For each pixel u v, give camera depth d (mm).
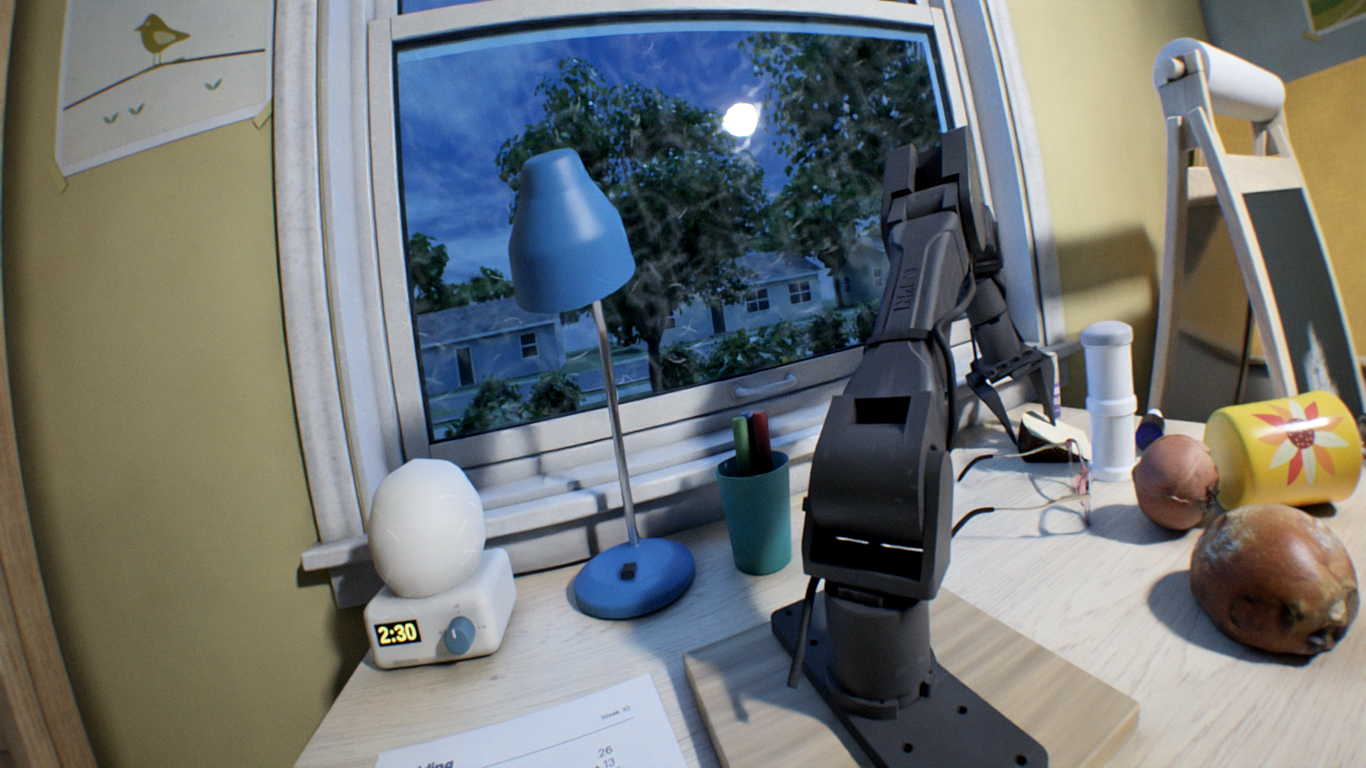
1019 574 326
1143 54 934
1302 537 164
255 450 468
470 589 366
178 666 422
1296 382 367
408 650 346
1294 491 231
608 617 404
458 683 333
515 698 313
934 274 322
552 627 406
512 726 283
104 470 407
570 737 270
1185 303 510
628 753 253
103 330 412
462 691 323
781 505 436
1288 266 417
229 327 463
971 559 368
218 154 460
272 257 479
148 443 427
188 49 444
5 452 333
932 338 281
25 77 369
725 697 269
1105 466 409
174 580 429
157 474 429
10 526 325
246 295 470
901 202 414
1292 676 144
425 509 357
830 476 251
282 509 475
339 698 312
